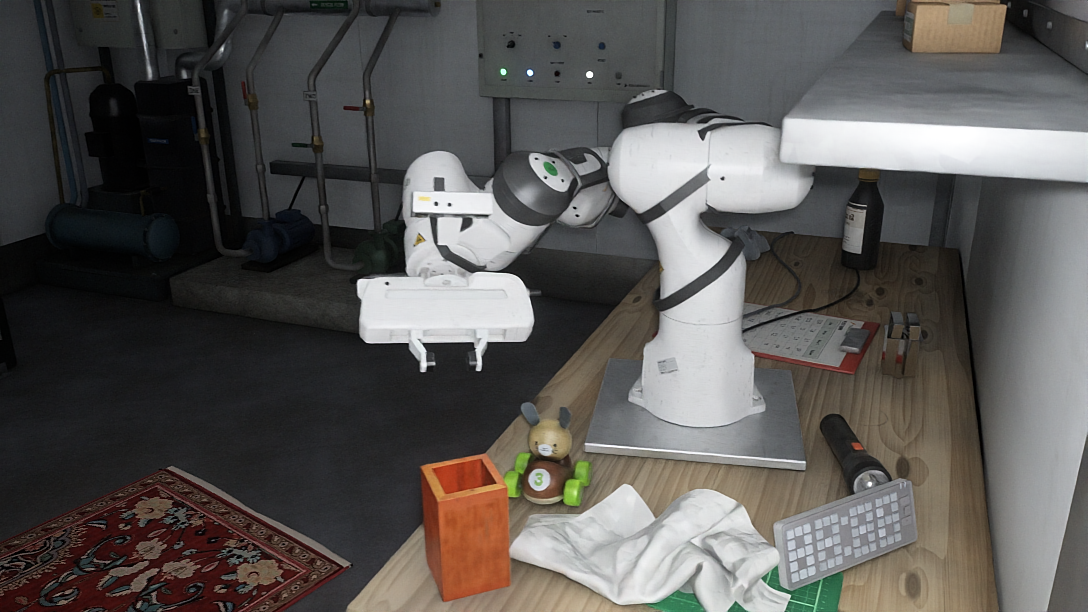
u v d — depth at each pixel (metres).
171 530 2.519
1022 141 0.537
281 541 2.465
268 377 3.479
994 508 1.020
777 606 0.877
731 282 1.152
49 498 2.695
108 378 3.486
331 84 4.349
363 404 3.255
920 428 1.218
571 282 4.216
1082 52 0.815
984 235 1.510
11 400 3.316
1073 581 0.625
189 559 2.394
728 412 1.204
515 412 3.183
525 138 4.067
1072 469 0.670
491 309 1.060
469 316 1.048
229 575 2.329
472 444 2.973
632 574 0.880
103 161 4.574
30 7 4.334
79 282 4.437
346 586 2.296
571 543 0.960
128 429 3.096
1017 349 1.003
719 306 1.157
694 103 3.735
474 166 4.208
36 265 4.531
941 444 1.177
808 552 0.901
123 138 4.540
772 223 3.779
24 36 4.323
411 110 4.234
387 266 4.054
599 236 4.090
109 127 4.501
